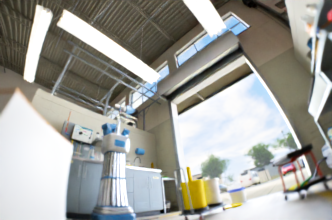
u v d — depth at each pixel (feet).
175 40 18.321
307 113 5.986
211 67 12.034
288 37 7.949
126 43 17.793
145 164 11.346
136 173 7.976
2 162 1.355
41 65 17.682
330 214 1.448
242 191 6.871
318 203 1.848
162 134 13.314
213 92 17.255
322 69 2.358
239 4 12.721
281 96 7.356
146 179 8.221
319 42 1.938
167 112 14.050
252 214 3.252
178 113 20.262
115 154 5.937
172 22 16.301
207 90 16.824
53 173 2.615
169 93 14.014
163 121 13.944
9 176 1.416
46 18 6.245
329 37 1.648
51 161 2.628
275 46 8.557
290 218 1.693
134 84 22.549
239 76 15.309
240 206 5.572
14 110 1.633
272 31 9.046
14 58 14.982
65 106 8.260
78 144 7.414
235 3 13.226
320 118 5.358
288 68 7.487
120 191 5.110
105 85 23.742
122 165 5.895
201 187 5.057
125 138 6.584
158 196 8.228
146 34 17.149
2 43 12.000
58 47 16.093
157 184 8.664
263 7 10.084
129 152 10.706
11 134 1.536
